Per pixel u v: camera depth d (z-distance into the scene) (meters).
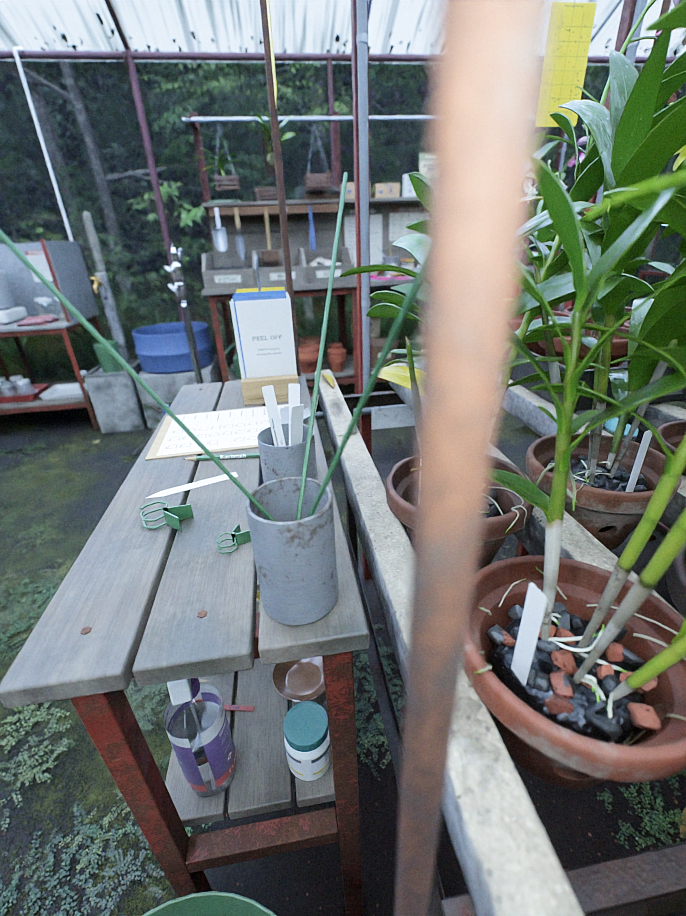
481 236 0.064
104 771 1.005
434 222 0.067
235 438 0.724
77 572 0.443
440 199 0.065
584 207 0.394
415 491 0.091
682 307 0.476
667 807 0.903
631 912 0.261
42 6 2.256
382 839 0.872
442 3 0.056
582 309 0.288
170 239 2.969
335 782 0.524
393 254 3.134
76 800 0.954
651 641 0.338
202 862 0.563
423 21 2.543
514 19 0.052
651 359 0.545
